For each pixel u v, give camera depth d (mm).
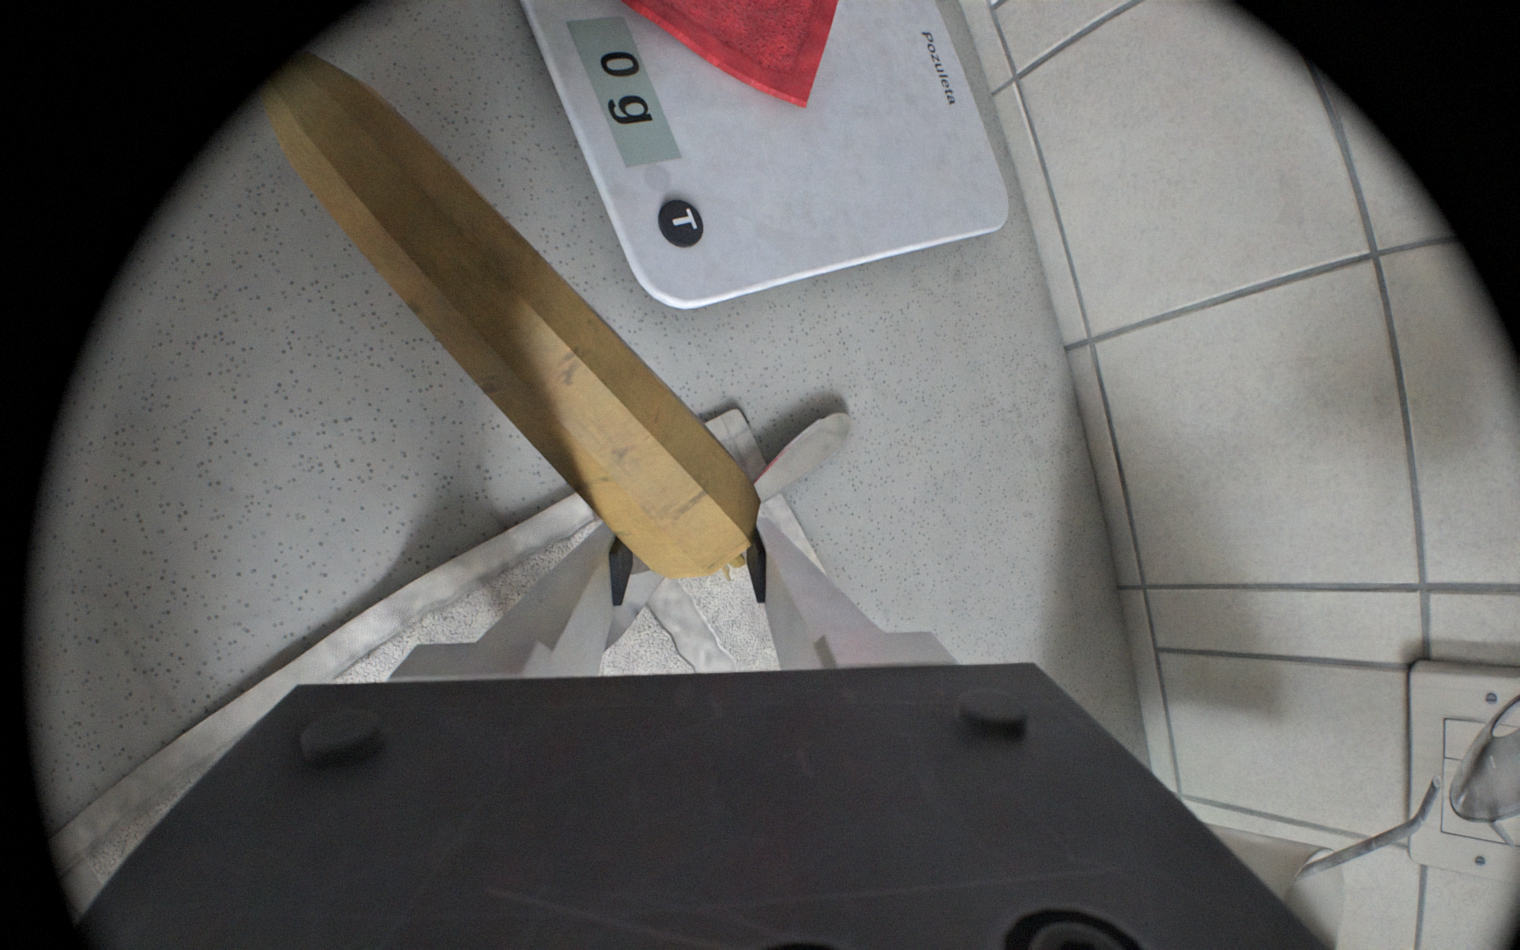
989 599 363
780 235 265
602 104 223
